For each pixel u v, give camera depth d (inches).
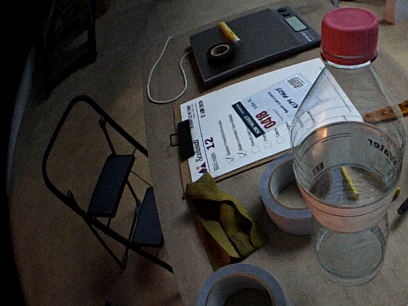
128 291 47.07
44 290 38.35
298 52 26.67
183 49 26.11
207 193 16.30
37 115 66.72
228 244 16.12
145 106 21.52
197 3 108.95
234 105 22.07
